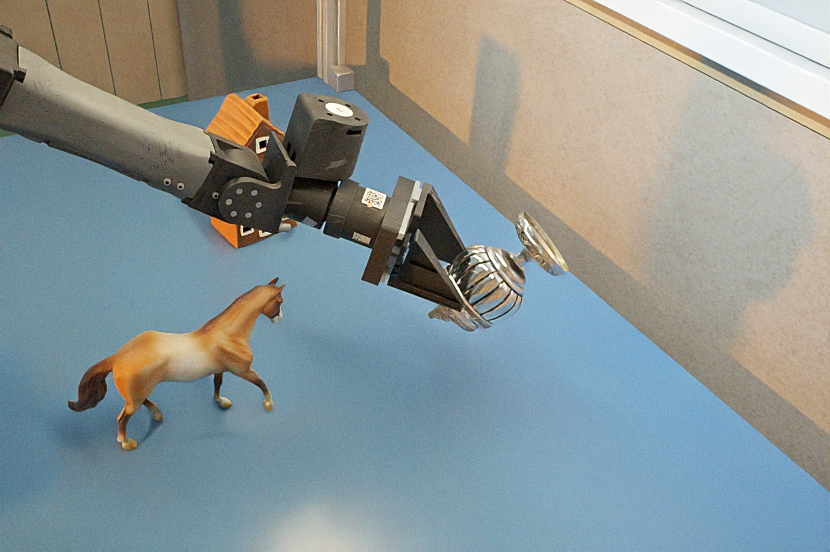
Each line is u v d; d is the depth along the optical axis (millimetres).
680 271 1049
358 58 1666
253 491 797
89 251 1080
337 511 785
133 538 748
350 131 755
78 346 938
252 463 824
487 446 862
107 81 2734
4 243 1081
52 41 2568
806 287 891
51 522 755
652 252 1084
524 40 1189
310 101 747
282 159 740
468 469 836
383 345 974
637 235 1100
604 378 955
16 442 825
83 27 2594
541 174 1245
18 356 920
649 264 1095
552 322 1028
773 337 950
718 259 988
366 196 786
